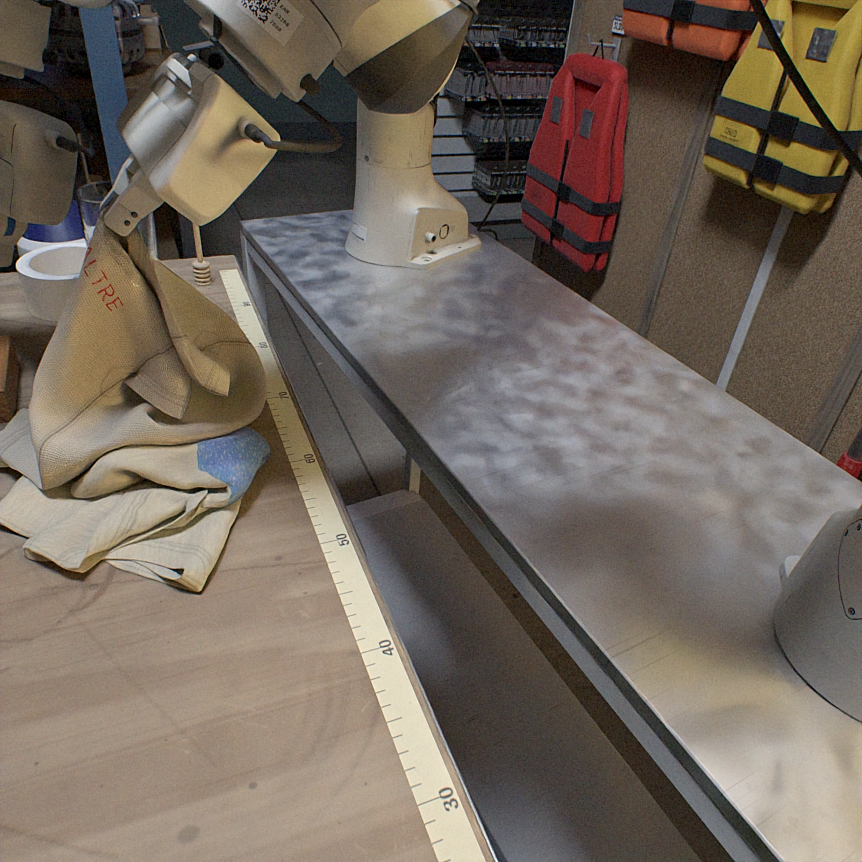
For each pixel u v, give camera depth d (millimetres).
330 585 477
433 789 369
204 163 393
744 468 704
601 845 969
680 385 829
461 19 546
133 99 521
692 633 529
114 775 363
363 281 1000
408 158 978
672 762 471
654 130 1782
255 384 581
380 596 476
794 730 469
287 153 4532
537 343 887
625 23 1656
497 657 1208
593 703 1431
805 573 532
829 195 1303
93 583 463
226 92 391
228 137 394
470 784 1025
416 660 1191
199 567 461
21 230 537
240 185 409
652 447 722
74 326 495
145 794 356
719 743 457
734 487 678
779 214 1469
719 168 1462
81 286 485
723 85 1556
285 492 550
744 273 1589
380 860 339
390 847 344
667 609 547
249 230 1126
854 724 476
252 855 337
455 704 1129
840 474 708
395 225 1023
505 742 1082
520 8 3157
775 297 1521
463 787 374
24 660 413
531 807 1004
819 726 473
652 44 1737
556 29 3074
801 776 443
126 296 499
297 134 4822
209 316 558
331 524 524
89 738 378
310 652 432
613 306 2062
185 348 507
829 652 486
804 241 1431
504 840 965
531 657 1213
